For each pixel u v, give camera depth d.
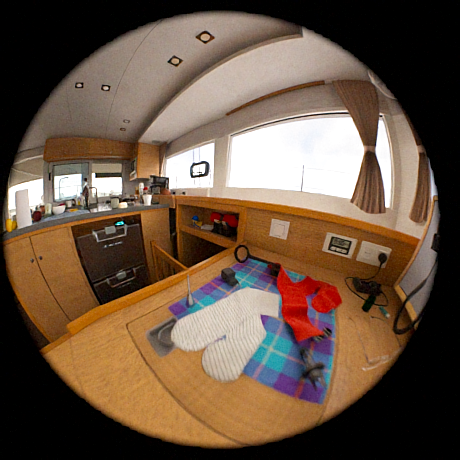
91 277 0.561
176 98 0.675
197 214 1.197
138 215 0.838
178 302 0.266
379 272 0.258
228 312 0.245
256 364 0.135
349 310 0.202
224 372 0.122
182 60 0.358
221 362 0.140
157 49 0.221
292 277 0.379
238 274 0.398
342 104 0.308
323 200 0.566
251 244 0.645
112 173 4.179
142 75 0.413
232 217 0.862
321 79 0.290
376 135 0.225
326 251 0.409
